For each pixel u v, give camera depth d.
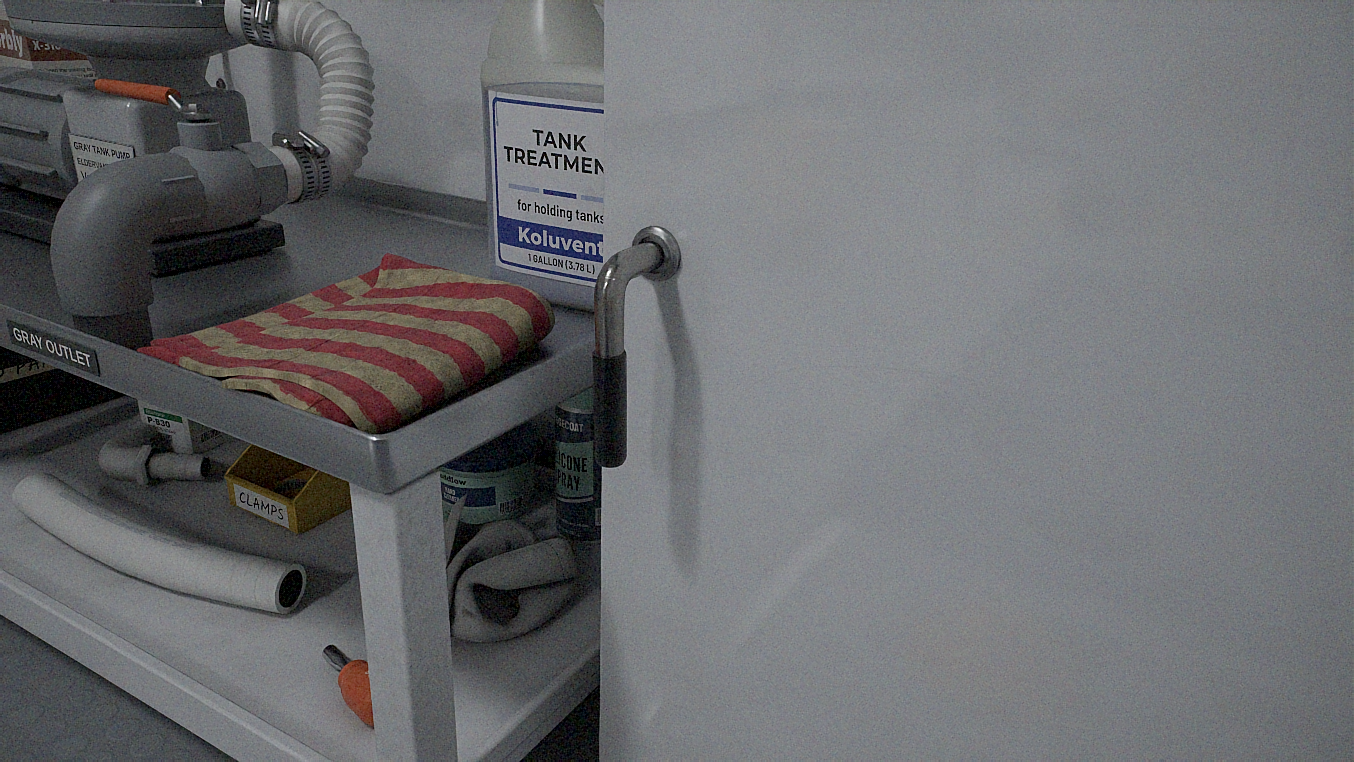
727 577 0.581
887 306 0.472
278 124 1.157
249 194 0.701
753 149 0.483
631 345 0.563
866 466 0.506
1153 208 0.398
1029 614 0.485
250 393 0.542
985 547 0.486
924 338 0.467
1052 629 0.481
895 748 0.555
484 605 0.844
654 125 0.509
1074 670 0.482
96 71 0.816
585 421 0.917
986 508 0.479
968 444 0.473
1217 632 0.440
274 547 0.948
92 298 0.636
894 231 0.458
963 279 0.448
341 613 0.855
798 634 0.566
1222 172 0.382
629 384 0.573
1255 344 0.395
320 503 0.982
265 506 0.981
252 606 0.844
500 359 0.652
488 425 0.565
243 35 0.797
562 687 0.751
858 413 0.499
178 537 0.889
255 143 0.728
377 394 0.565
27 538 0.950
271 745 0.686
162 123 0.810
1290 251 0.379
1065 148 0.408
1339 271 0.373
